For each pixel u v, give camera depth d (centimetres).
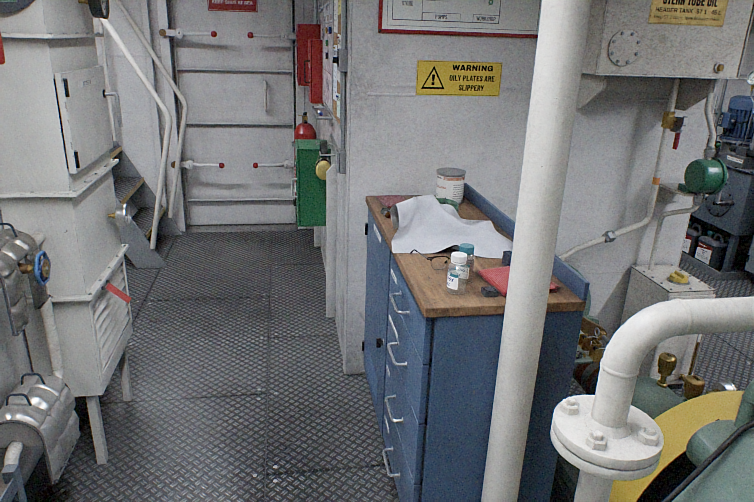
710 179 225.8
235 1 400.7
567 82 109.1
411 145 229.8
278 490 195.0
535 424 154.7
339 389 251.7
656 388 181.4
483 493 148.4
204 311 317.0
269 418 231.2
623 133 242.1
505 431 137.6
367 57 215.4
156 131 405.3
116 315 212.7
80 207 175.9
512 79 226.8
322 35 352.1
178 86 411.7
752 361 284.8
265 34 394.4
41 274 148.6
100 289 191.9
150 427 223.4
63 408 164.0
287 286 351.7
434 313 137.2
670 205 257.8
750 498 97.0
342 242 263.7
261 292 342.3
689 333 76.8
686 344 248.9
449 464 154.9
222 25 404.9
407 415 164.5
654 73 209.8
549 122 111.9
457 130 230.6
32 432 151.4
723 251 393.9
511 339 129.9
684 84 235.0
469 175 238.1
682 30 205.8
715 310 76.3
